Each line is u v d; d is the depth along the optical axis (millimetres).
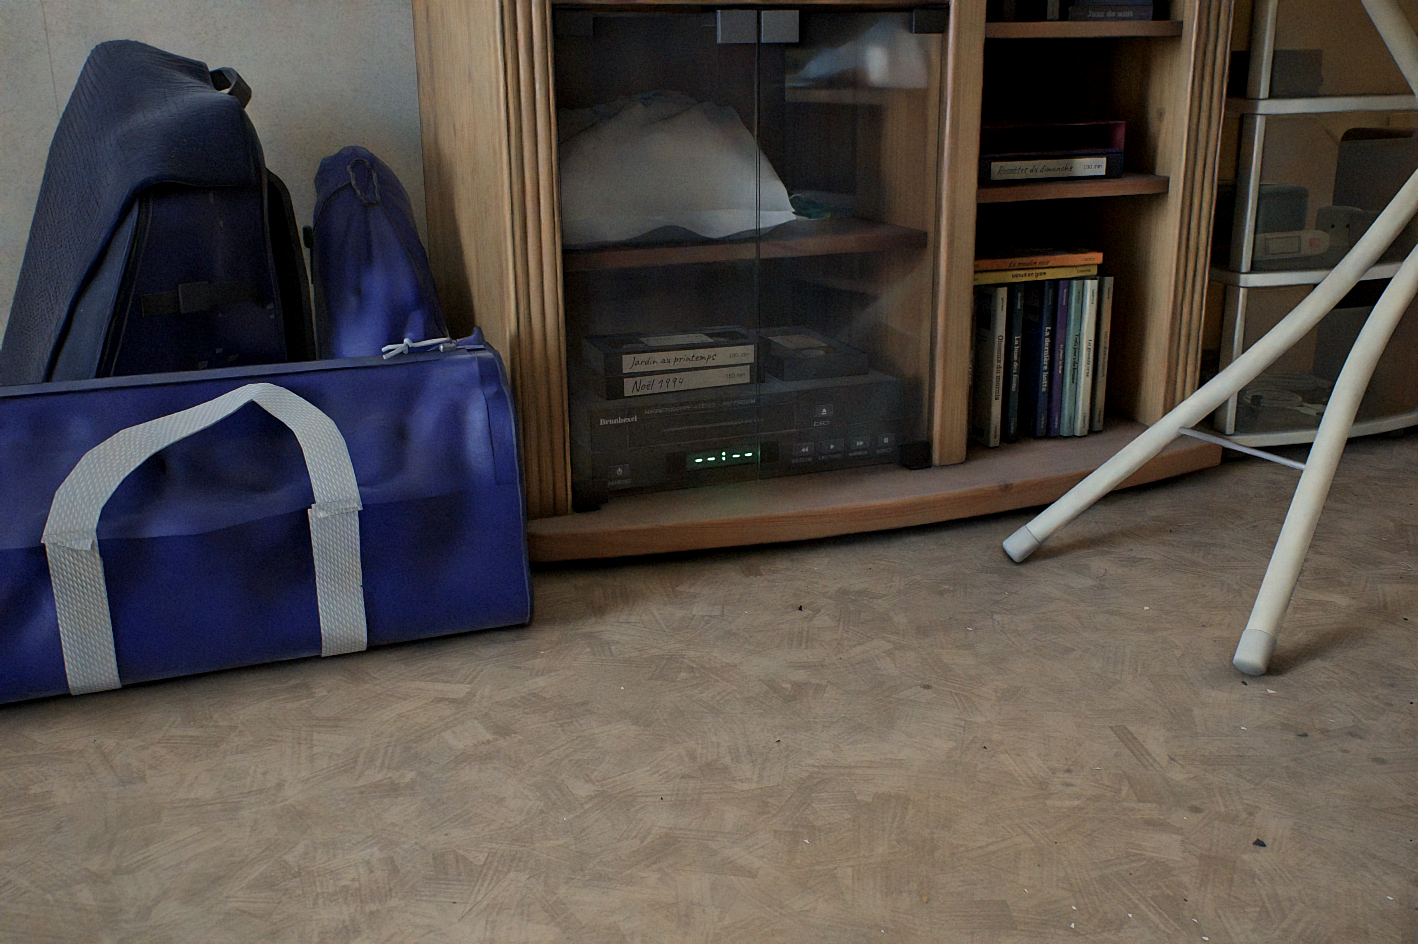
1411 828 907
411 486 1161
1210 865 867
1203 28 1510
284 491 1148
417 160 1739
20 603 1072
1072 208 1791
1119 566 1370
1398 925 807
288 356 1471
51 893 855
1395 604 1269
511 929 812
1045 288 1598
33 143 1585
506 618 1207
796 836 904
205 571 1095
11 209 1594
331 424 1141
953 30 1409
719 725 1055
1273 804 936
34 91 1572
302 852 894
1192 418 1334
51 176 1440
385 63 1696
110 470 1067
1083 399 1634
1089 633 1213
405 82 1710
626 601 1297
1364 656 1162
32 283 1434
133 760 1015
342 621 1150
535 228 1306
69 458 1108
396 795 961
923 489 1462
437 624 1185
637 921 818
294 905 838
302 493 1146
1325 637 1200
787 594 1309
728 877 860
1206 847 887
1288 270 1657
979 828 911
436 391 1213
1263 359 1318
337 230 1463
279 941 804
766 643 1200
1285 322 1318
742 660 1167
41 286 1397
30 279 1442
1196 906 826
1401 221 1315
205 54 1623
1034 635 1210
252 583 1114
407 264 1450
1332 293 1310
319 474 1111
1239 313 1654
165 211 1295
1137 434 1661
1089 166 1580
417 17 1608
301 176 1695
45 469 1096
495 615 1202
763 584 1334
